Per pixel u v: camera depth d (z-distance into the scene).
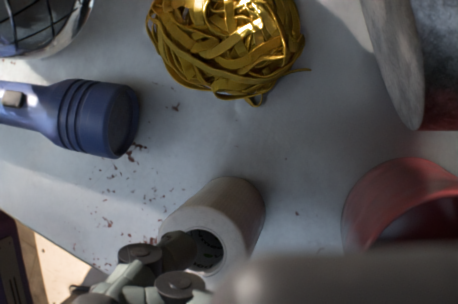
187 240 0.172
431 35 0.137
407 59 0.163
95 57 0.284
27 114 0.261
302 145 0.267
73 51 0.287
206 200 0.214
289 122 0.267
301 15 0.258
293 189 0.271
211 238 0.256
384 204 0.185
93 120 0.241
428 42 0.138
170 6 0.242
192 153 0.280
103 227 0.298
